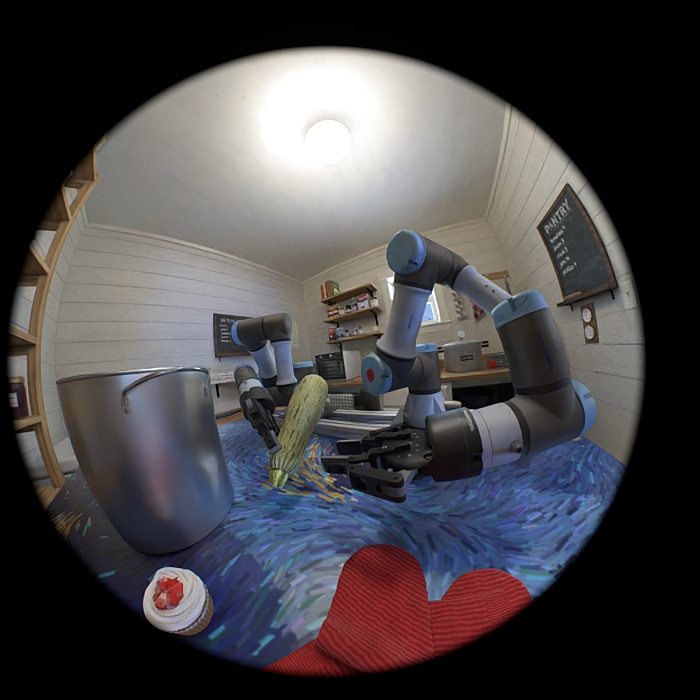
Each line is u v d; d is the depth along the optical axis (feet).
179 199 1.958
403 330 0.886
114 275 1.864
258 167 1.935
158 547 0.243
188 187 1.787
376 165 2.116
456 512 0.443
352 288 5.547
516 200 1.390
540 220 1.084
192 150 1.069
